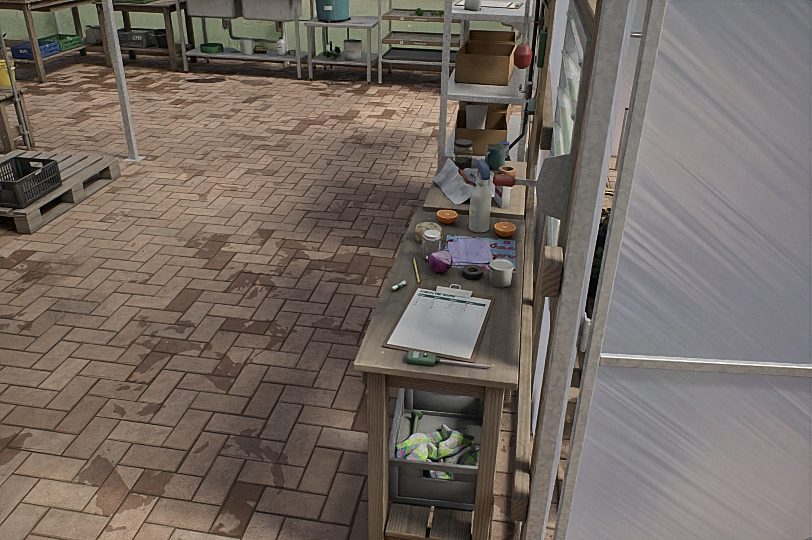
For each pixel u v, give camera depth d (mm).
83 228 4130
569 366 1444
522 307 2470
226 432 2573
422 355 1631
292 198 4597
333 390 2810
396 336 1723
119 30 8035
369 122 6213
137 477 2368
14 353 2989
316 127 6047
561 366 1447
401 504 1997
